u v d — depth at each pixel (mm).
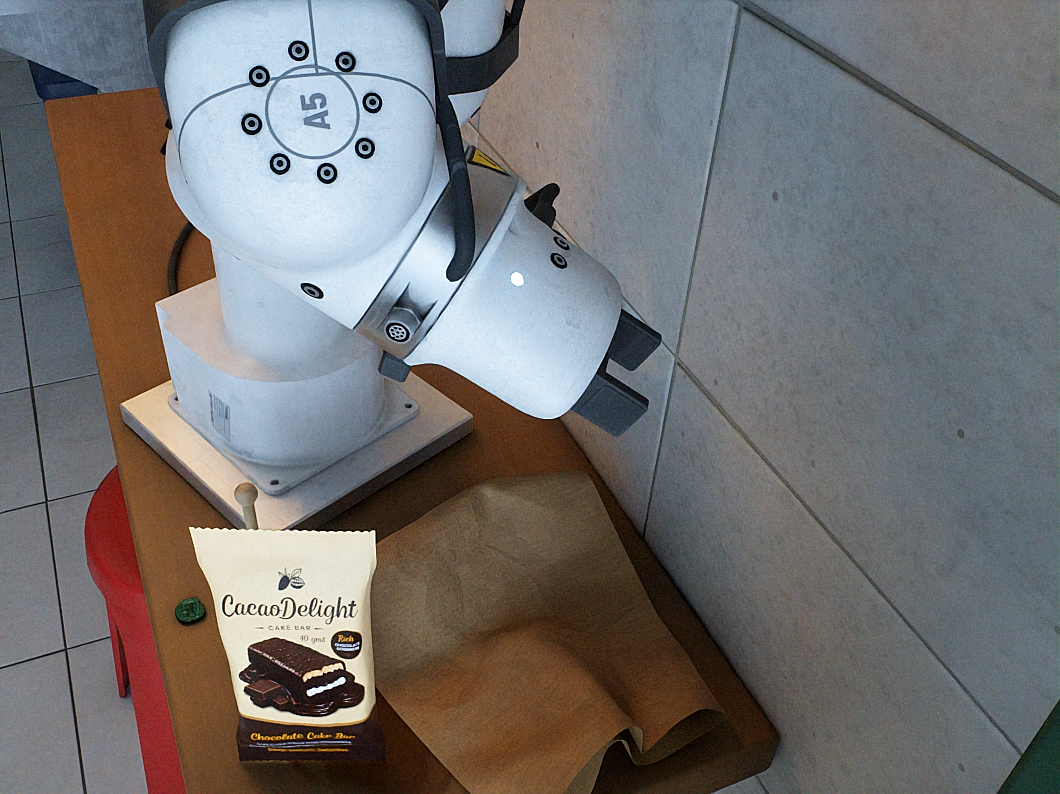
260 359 651
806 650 536
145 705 1151
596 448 729
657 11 529
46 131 2777
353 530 672
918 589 443
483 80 570
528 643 586
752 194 489
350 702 496
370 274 331
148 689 1134
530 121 706
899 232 405
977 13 347
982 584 407
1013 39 337
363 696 495
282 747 528
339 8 274
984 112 354
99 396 1965
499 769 532
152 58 275
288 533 434
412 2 276
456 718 565
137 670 1125
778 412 511
